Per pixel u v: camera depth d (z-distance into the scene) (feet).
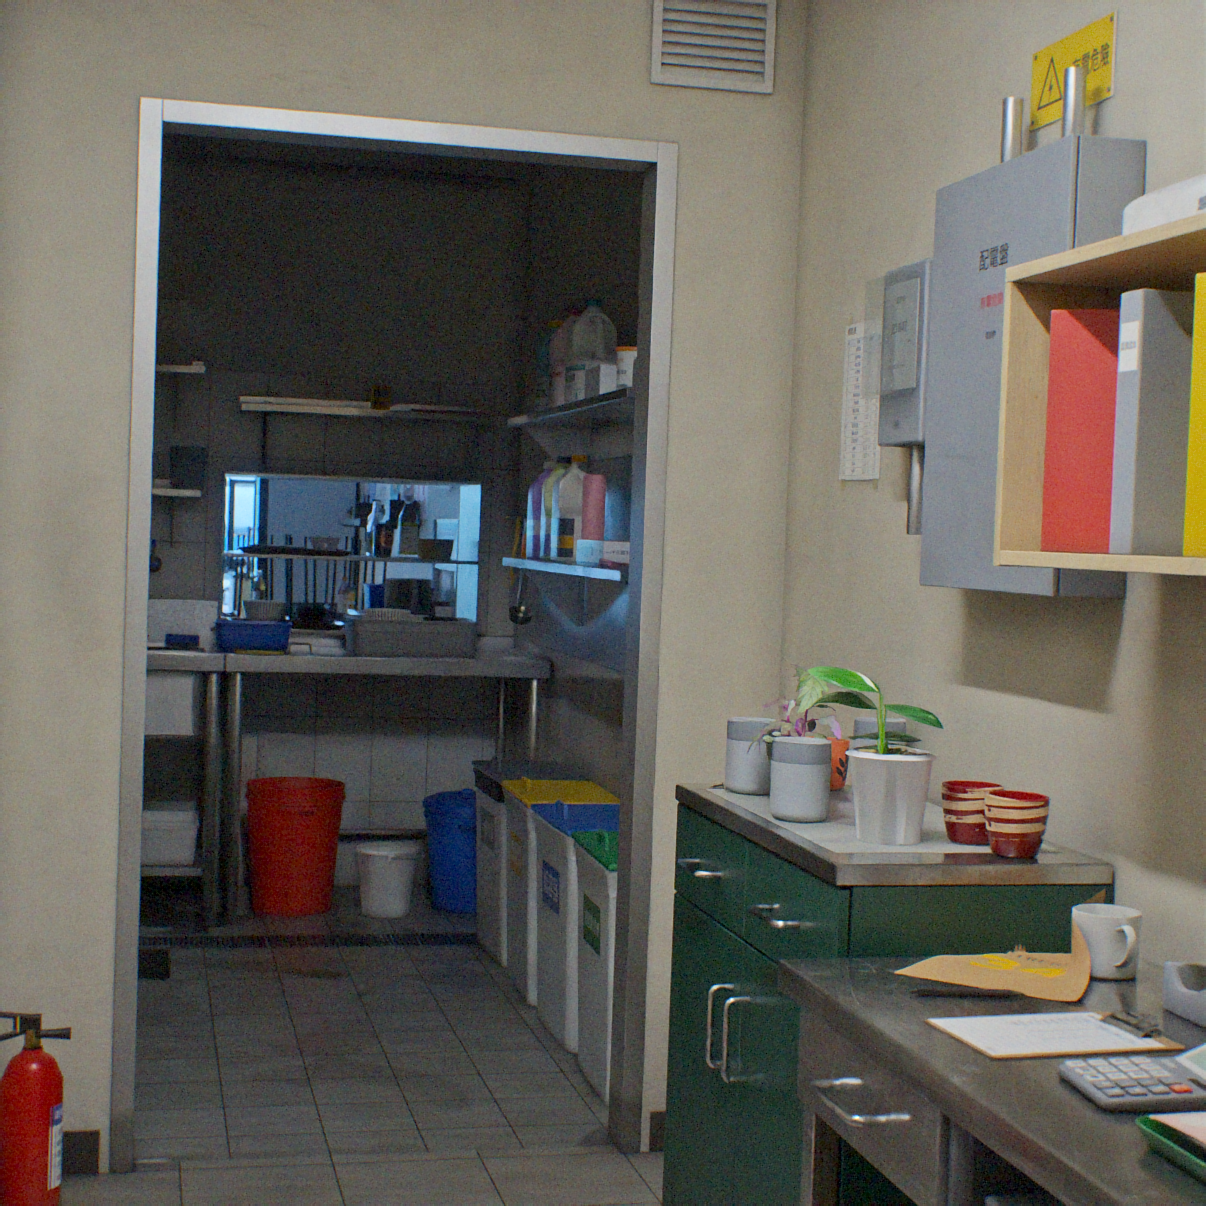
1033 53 9.654
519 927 17.493
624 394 14.515
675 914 10.834
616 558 15.965
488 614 22.769
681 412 13.024
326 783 21.407
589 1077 14.763
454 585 27.342
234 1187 12.182
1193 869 7.998
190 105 12.181
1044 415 8.099
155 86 12.153
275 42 12.309
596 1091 14.495
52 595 12.143
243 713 22.168
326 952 18.953
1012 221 9.019
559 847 15.747
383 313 22.336
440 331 22.496
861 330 11.900
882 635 11.439
